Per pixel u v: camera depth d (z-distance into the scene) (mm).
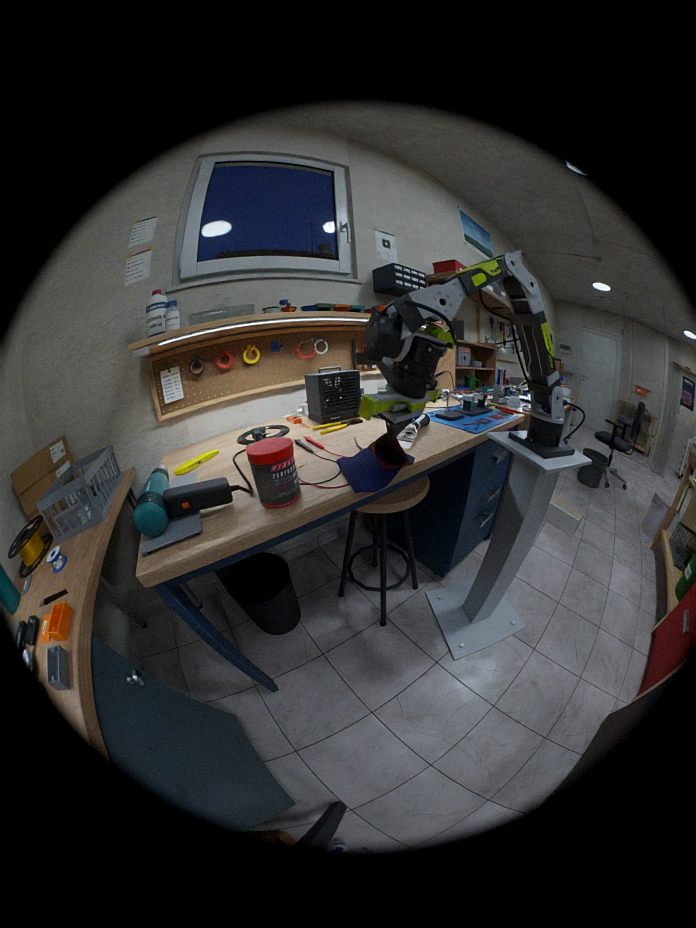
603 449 2372
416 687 615
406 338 282
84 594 166
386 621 893
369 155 434
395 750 396
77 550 240
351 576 896
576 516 1102
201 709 308
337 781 287
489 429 691
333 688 634
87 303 265
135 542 701
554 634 644
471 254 1182
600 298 1610
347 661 737
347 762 362
